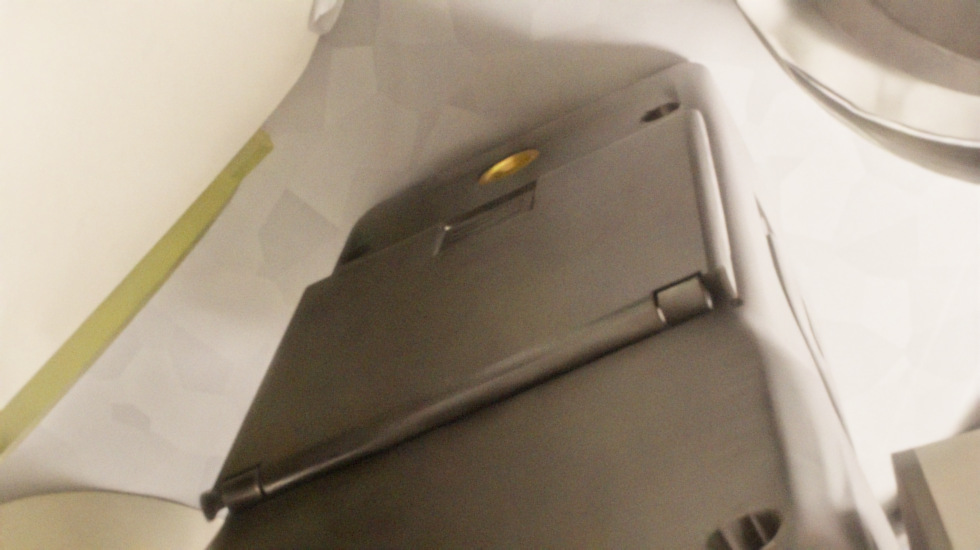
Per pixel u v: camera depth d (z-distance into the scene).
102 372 0.245
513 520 0.115
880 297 0.233
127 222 0.106
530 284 0.152
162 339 0.242
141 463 0.251
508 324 0.145
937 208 0.227
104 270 0.108
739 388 0.116
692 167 0.160
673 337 0.130
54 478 0.253
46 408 0.119
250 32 0.111
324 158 0.229
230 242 0.235
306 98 0.226
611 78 0.222
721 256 0.138
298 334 0.174
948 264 0.230
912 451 0.108
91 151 0.097
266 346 0.241
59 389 0.119
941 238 0.228
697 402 0.117
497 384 0.136
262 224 0.234
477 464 0.127
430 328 0.154
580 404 0.127
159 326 0.241
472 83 0.224
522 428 0.129
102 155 0.098
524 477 0.120
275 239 0.235
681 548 0.100
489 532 0.115
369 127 0.227
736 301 0.135
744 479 0.104
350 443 0.139
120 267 0.111
